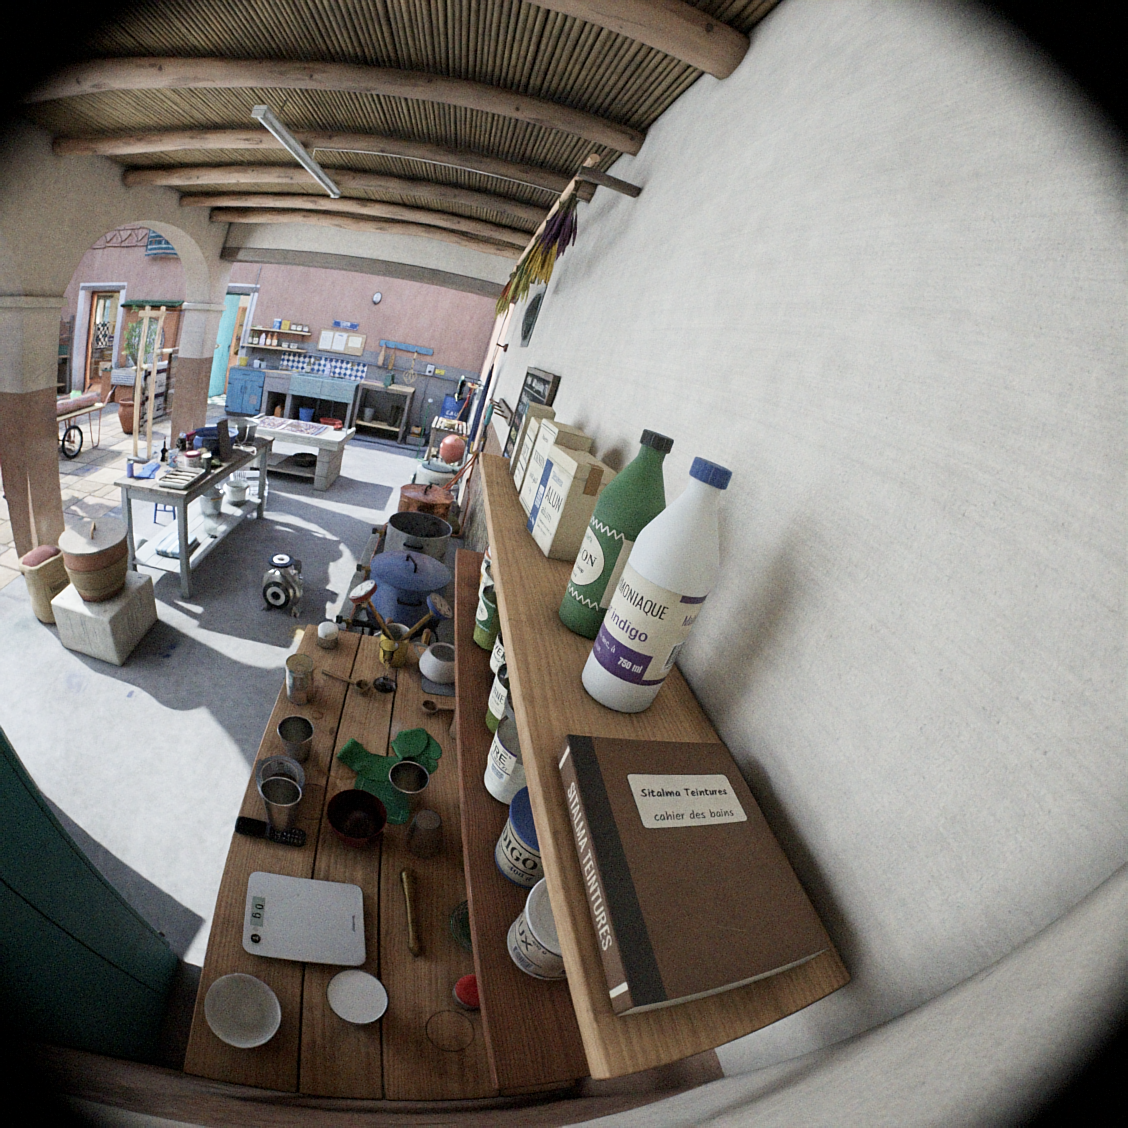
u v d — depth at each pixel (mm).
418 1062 413
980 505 210
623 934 200
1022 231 144
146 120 810
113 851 919
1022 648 170
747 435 478
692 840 274
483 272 3477
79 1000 327
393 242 3167
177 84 565
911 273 251
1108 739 106
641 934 202
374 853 760
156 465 2105
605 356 1011
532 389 1744
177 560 2274
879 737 262
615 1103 271
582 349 1219
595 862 245
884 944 190
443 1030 479
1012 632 179
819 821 290
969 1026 68
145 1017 499
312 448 5556
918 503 262
